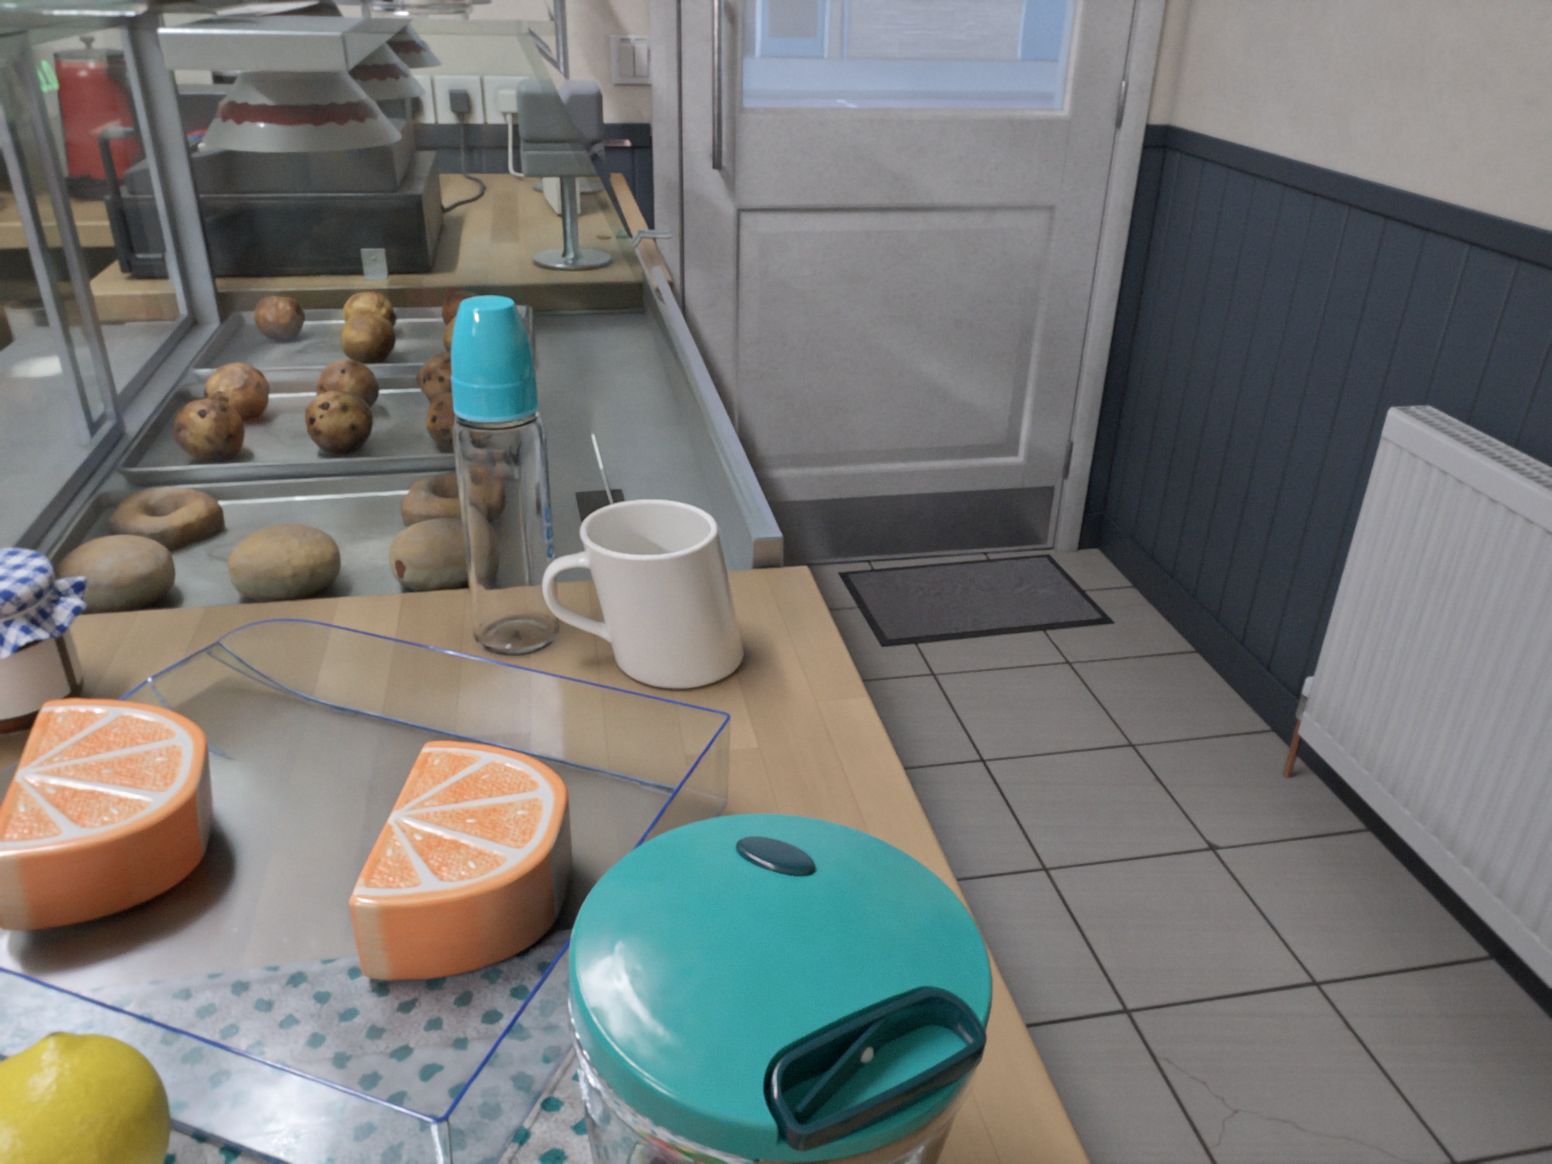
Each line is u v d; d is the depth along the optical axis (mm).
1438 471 1711
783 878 378
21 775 537
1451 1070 1615
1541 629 1550
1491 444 1675
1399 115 1874
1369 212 1959
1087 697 2405
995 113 2466
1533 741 1576
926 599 2739
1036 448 2850
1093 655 2550
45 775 540
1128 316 2733
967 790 2127
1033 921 1842
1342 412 2059
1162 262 2613
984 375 2738
